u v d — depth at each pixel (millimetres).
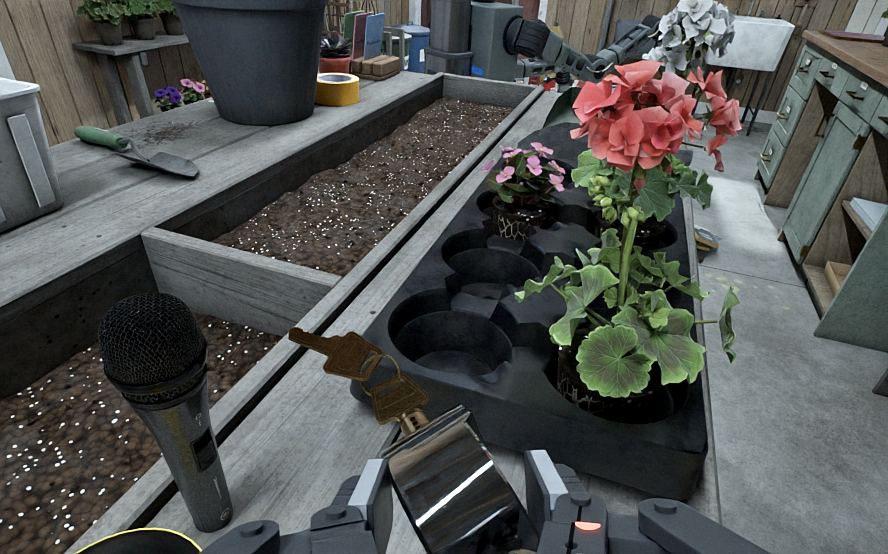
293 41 968
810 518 1368
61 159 847
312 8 959
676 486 349
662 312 338
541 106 1303
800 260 2331
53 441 500
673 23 490
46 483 464
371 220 843
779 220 2950
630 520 123
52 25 2270
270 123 1048
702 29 471
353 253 754
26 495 453
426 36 5031
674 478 346
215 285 640
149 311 247
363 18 1414
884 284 1859
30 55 2216
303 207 872
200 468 304
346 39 1301
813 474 1487
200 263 628
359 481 147
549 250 550
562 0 4792
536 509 146
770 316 2143
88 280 590
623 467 356
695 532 106
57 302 561
